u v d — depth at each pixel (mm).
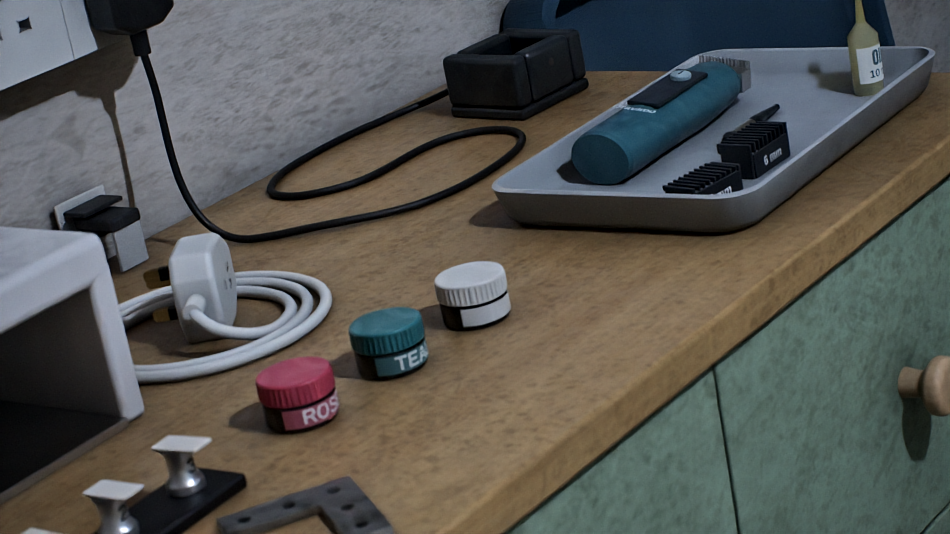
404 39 1518
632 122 1238
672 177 1226
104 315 1014
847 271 1143
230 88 1381
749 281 1062
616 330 1033
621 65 1693
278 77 1416
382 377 1025
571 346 1024
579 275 1115
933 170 1206
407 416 980
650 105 1258
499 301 1067
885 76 1328
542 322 1061
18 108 1241
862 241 1141
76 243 1000
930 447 1239
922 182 1195
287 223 1295
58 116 1266
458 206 1265
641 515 993
